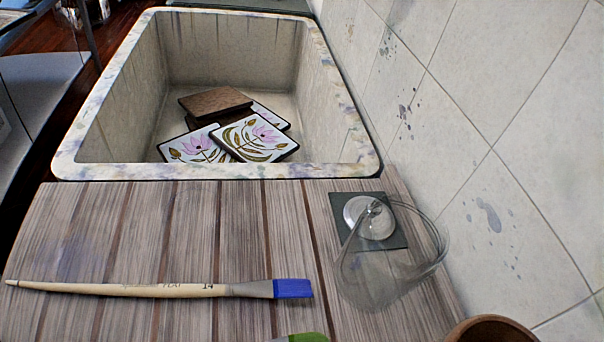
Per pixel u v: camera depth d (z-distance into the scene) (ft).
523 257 0.789
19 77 5.007
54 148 4.930
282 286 0.975
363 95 1.875
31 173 4.482
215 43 2.777
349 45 2.098
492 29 0.880
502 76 0.856
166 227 1.084
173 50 2.751
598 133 0.586
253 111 2.712
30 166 4.572
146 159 2.280
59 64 5.463
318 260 1.093
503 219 0.863
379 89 1.661
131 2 10.022
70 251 0.951
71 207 1.066
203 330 0.869
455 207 1.077
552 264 0.699
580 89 0.623
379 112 1.665
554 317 0.679
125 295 0.874
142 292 0.879
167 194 1.186
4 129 3.898
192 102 2.643
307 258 1.093
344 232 1.186
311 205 1.265
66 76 5.216
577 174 0.640
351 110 1.819
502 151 0.867
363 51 1.864
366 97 1.831
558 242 0.686
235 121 2.441
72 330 0.789
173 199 1.173
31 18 3.350
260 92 3.184
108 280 0.914
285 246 1.112
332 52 2.479
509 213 0.842
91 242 0.990
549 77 0.704
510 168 0.839
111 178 1.191
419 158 1.298
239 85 3.140
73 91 6.096
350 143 1.670
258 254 1.073
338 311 0.977
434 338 0.956
